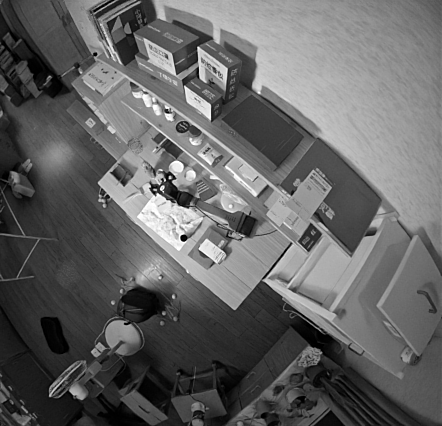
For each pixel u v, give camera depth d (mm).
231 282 1200
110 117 1003
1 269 1790
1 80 1530
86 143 2069
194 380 1760
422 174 364
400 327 380
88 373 1068
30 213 1922
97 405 1625
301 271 878
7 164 1798
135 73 593
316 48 338
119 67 597
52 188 1977
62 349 1613
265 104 590
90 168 2028
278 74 476
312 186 537
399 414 520
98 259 1898
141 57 531
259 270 1216
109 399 1657
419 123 287
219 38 483
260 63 481
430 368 631
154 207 1243
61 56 1614
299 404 1159
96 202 1979
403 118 313
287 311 1903
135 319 1448
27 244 1868
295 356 1398
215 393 1322
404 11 123
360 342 487
